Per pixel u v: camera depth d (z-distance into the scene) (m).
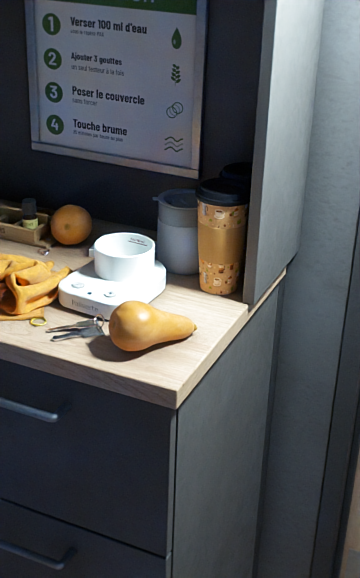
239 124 1.318
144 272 1.210
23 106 1.476
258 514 1.621
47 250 1.367
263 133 1.101
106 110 1.403
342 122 1.279
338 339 1.431
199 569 1.314
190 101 1.332
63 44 1.387
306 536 1.634
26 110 1.477
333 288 1.397
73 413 1.117
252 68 1.273
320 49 1.249
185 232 1.257
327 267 1.386
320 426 1.518
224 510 1.378
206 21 1.266
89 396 1.093
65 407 1.103
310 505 1.600
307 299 1.426
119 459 1.115
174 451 1.089
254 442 1.468
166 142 1.379
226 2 1.249
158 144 1.387
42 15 1.382
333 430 1.503
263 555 1.702
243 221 1.196
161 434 1.066
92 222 1.478
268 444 1.572
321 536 1.612
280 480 1.606
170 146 1.379
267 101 1.081
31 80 1.435
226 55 1.282
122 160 1.422
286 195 1.249
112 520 1.169
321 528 1.604
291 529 1.643
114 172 1.451
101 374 1.054
